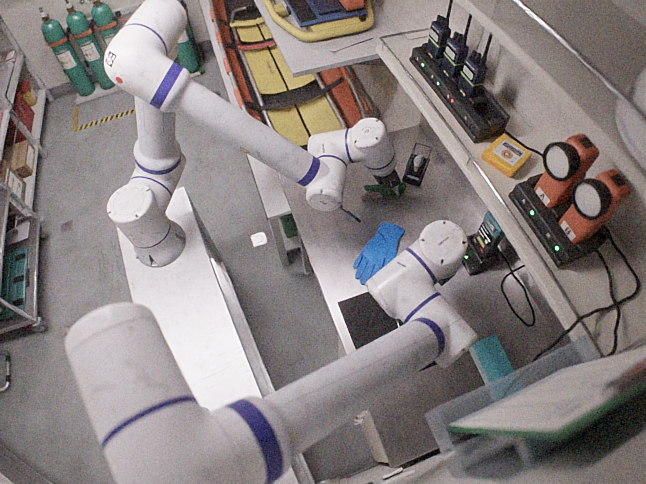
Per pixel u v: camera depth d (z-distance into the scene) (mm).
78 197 2541
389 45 1165
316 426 492
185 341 1281
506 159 887
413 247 848
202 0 2871
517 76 962
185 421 398
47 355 1976
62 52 2694
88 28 2671
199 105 874
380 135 1060
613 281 751
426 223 1326
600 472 237
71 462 1695
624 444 268
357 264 1241
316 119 2067
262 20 2548
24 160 2420
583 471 260
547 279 758
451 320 768
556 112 876
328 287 1212
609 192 627
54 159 2736
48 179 2635
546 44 545
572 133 849
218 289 1378
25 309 1928
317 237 1305
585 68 516
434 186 1407
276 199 1855
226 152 2713
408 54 1140
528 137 960
